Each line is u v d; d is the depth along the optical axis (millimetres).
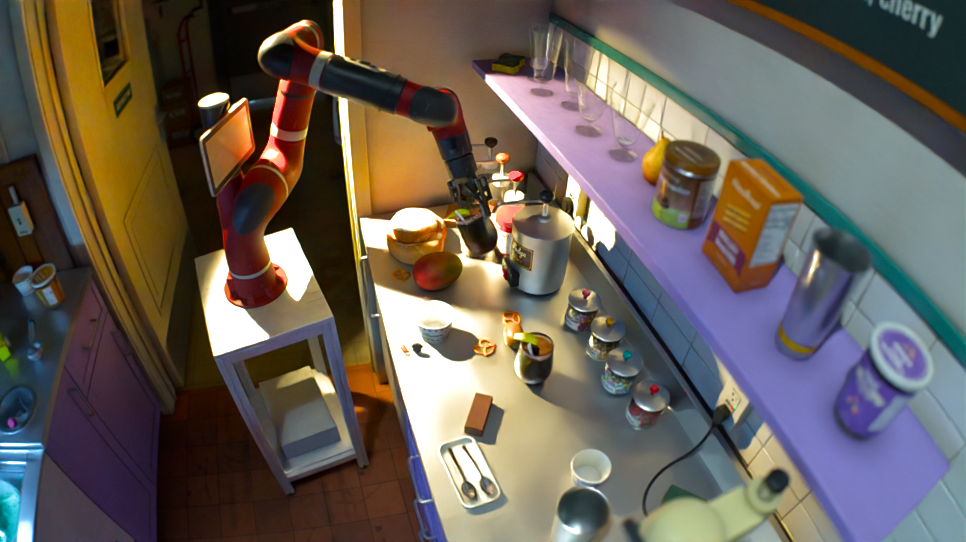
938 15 410
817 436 536
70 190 1341
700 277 778
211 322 1385
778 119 803
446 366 1289
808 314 595
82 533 959
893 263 598
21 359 1105
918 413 550
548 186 1815
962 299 481
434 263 1452
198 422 2029
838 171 693
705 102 987
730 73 896
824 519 734
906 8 457
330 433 1846
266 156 1382
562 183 1703
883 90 571
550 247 1392
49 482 892
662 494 1012
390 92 1111
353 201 1746
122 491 1338
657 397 1116
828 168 713
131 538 1249
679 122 1073
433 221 1608
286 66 1081
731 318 707
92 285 1497
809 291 584
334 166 3849
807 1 627
